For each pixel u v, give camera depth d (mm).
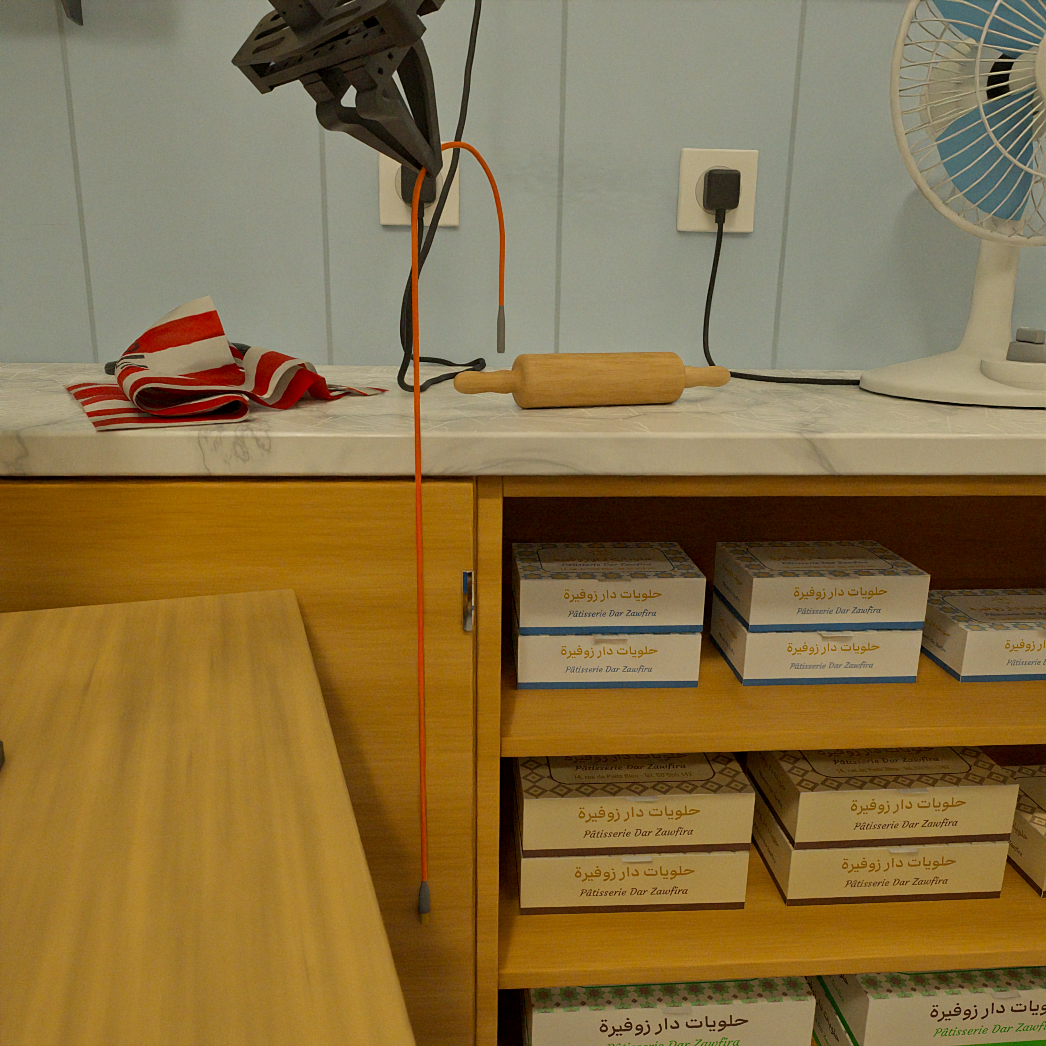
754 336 1059
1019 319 1077
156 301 999
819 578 810
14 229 969
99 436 599
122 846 342
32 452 599
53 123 946
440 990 732
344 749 671
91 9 922
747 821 852
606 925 851
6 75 932
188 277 995
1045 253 1059
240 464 611
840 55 987
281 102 957
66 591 624
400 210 985
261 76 565
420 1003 734
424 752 671
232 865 333
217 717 441
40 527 612
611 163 998
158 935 297
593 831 843
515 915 862
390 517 628
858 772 882
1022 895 902
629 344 1050
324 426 631
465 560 640
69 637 533
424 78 548
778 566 837
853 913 872
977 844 879
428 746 675
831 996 976
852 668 836
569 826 839
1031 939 842
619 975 802
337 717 664
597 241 1018
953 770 889
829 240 1037
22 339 999
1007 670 848
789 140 1006
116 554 620
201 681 479
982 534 1132
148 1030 260
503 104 974
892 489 672
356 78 524
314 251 998
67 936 296
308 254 998
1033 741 772
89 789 379
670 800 840
